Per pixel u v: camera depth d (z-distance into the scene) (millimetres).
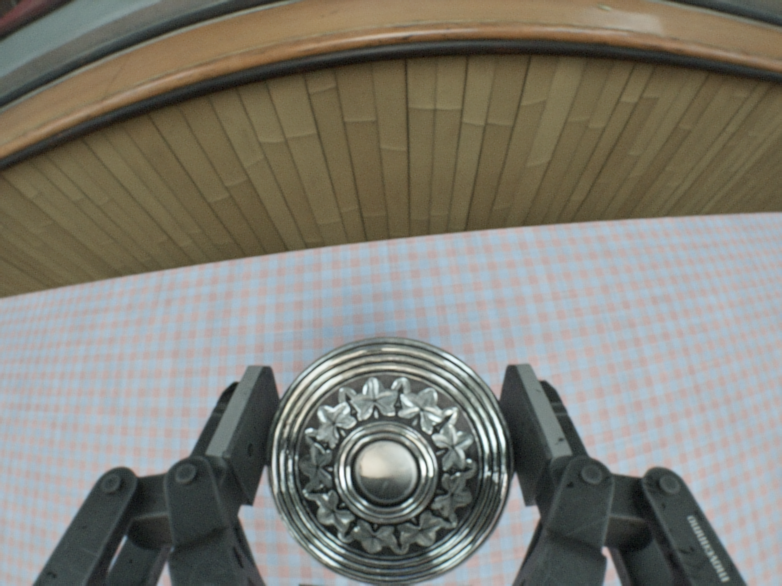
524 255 305
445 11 411
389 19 406
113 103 406
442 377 99
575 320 276
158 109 456
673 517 53
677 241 301
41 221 627
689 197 806
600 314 276
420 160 662
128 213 673
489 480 90
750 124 555
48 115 415
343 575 87
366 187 716
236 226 776
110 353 290
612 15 413
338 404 100
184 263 878
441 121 579
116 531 54
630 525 60
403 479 89
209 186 650
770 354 241
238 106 503
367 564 87
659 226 309
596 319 275
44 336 303
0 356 296
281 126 559
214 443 77
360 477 90
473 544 85
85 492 234
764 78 408
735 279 277
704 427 225
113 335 298
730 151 637
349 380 101
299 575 209
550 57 467
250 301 303
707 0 435
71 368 285
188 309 304
